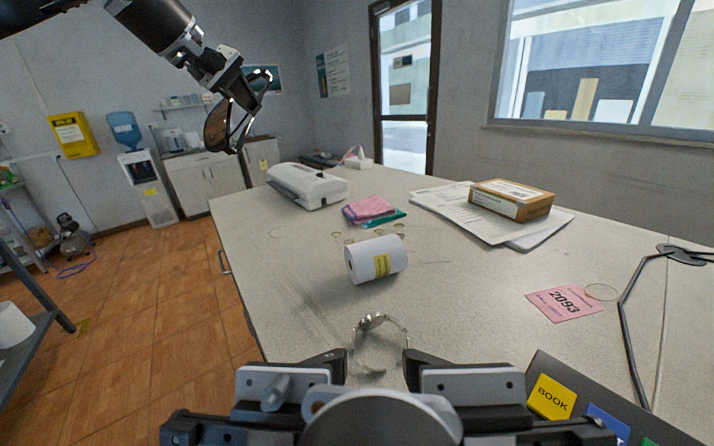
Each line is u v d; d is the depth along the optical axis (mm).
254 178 3065
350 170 948
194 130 2883
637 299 268
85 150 2195
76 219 2438
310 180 609
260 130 3384
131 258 2153
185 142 2868
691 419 155
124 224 2748
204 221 2822
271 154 3092
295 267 394
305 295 333
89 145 2202
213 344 1255
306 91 3584
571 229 428
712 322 223
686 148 940
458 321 273
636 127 1082
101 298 1644
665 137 998
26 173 2051
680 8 821
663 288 277
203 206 2836
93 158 2372
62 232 2110
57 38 1874
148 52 2353
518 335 248
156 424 896
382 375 224
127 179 2632
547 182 1497
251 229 537
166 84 2556
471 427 80
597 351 219
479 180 1892
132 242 2464
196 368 1129
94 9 1960
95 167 2408
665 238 373
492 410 84
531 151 1514
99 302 1604
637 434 141
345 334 270
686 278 286
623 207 1211
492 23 1424
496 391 89
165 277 1842
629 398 177
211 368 1127
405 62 2094
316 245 452
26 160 2022
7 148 1903
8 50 1700
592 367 206
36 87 1891
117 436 847
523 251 378
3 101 1786
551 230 416
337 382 139
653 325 233
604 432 71
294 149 3798
